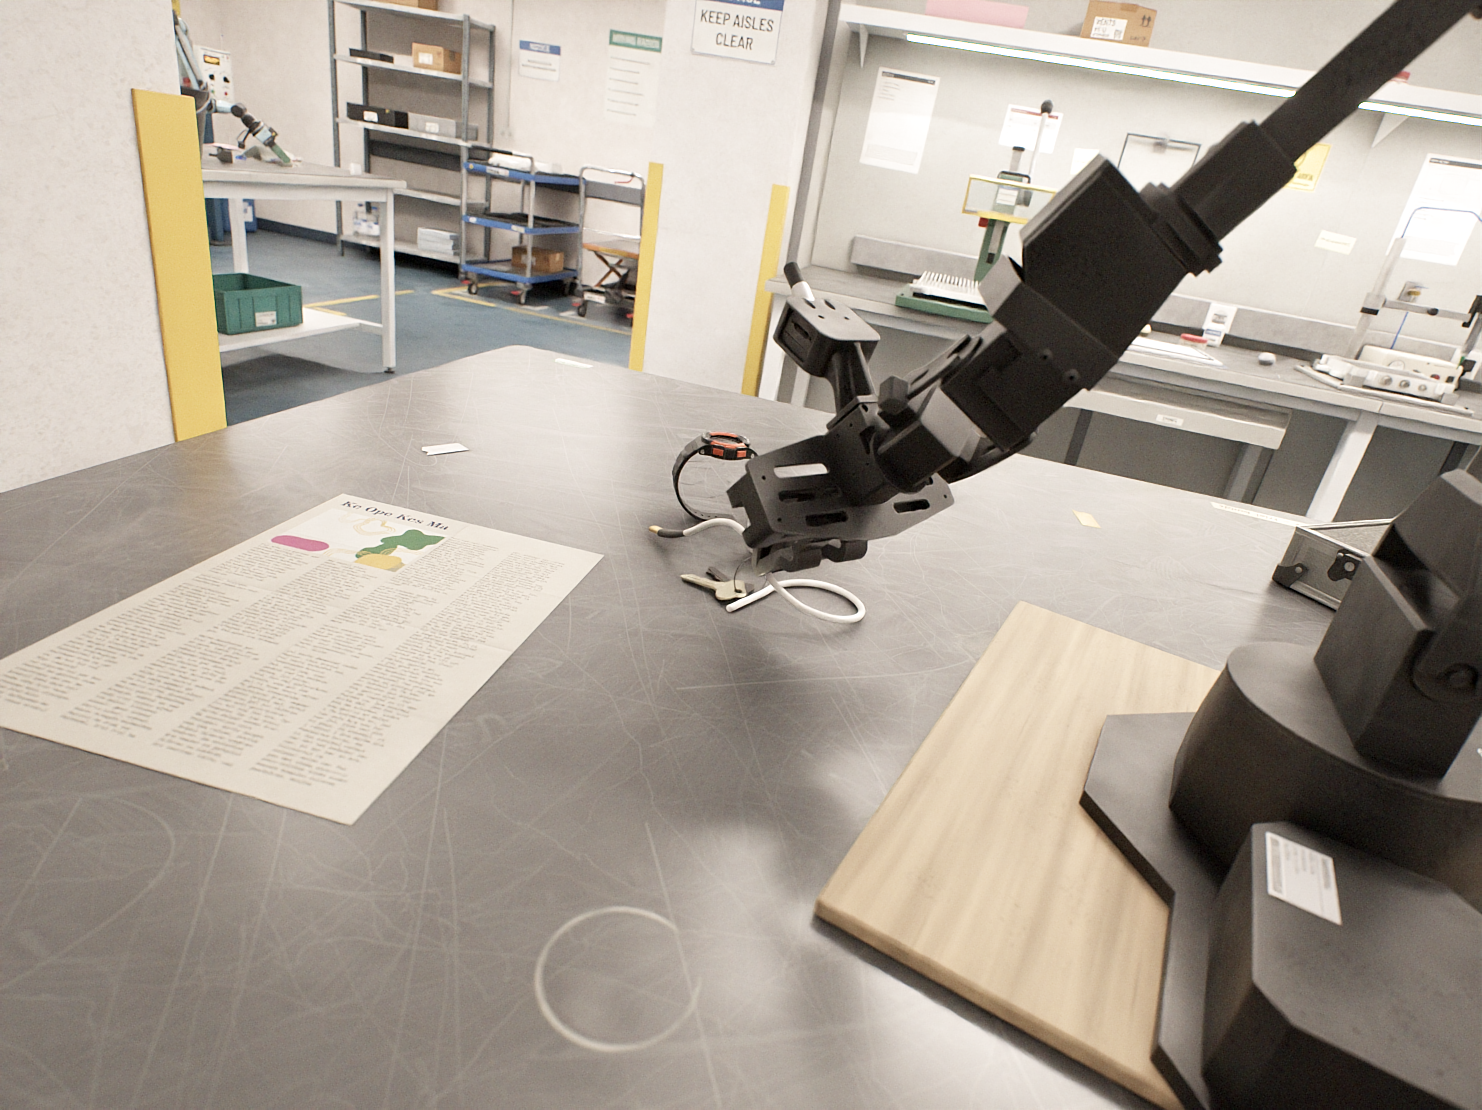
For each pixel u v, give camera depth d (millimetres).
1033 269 359
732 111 2866
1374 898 314
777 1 2714
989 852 383
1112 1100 293
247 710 402
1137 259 348
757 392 3248
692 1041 287
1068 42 2501
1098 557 785
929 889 356
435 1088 260
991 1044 305
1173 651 627
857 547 521
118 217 646
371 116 6405
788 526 441
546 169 6225
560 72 6349
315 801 357
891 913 341
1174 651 627
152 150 656
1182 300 2882
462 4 6334
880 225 3053
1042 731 482
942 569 698
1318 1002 265
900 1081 286
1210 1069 283
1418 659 333
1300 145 317
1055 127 2818
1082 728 492
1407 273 2740
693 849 368
